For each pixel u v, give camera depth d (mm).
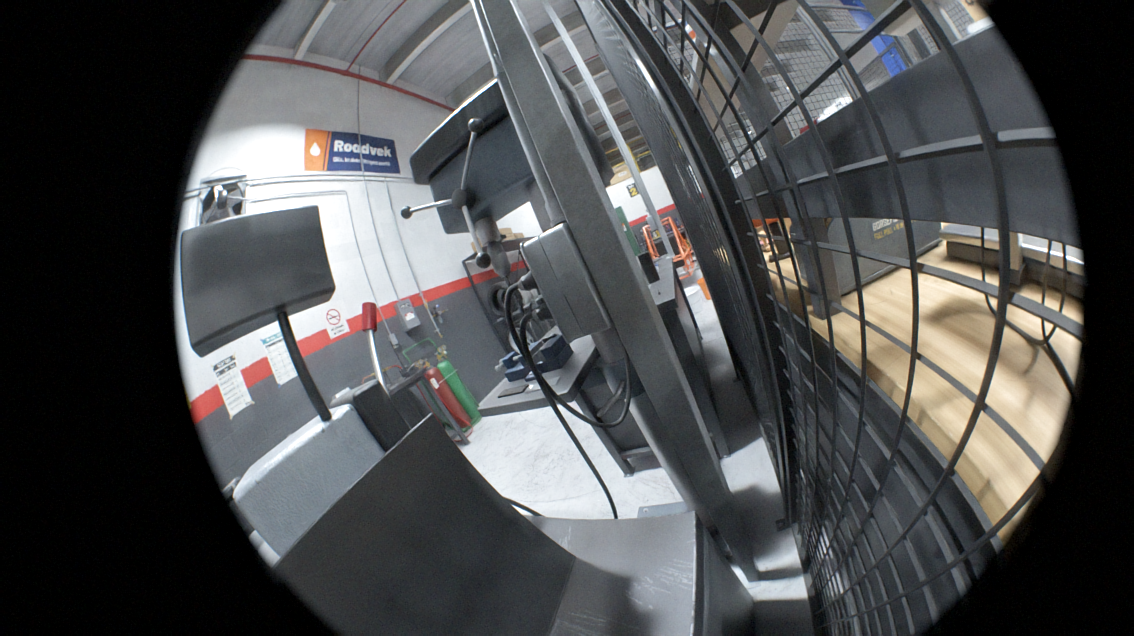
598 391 1122
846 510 351
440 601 59
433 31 1852
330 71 1054
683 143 385
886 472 99
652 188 7498
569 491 1193
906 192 110
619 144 1824
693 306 3098
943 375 59
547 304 249
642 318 253
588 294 242
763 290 374
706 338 2400
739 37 338
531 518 273
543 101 211
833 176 109
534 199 472
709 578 167
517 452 1710
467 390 2633
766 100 266
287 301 84
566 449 1593
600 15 523
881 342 220
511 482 1373
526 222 6002
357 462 103
